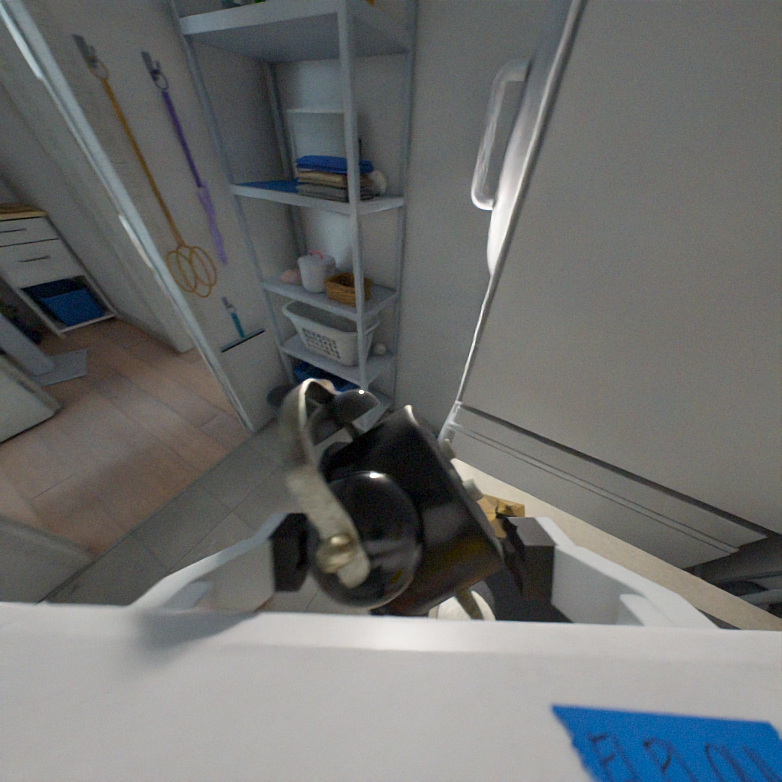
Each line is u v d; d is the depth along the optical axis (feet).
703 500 1.527
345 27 1.864
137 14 2.324
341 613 3.401
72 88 2.172
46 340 7.407
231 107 3.127
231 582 0.223
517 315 1.447
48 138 4.326
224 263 3.630
